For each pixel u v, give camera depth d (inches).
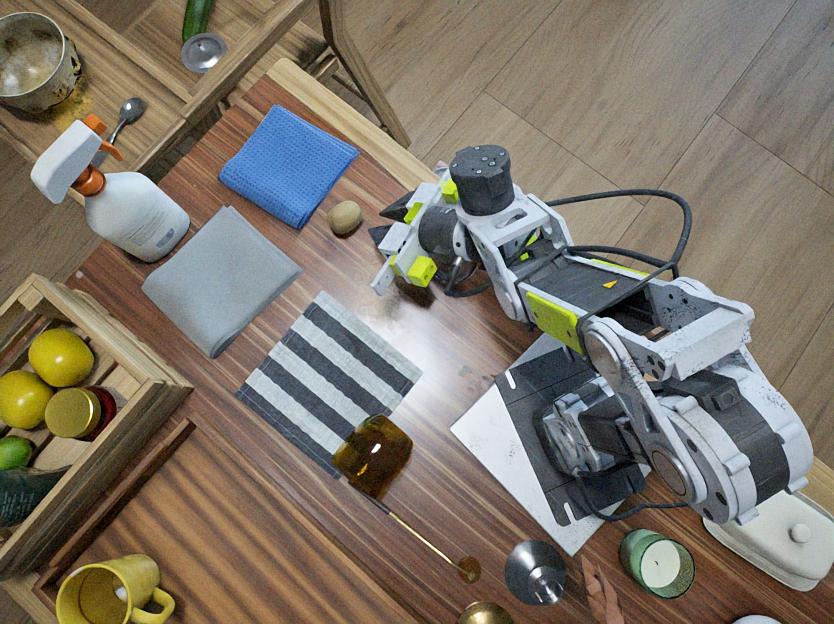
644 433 14.50
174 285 29.48
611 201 63.17
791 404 58.68
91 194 23.58
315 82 33.00
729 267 61.74
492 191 20.84
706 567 27.69
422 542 27.79
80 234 61.59
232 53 34.58
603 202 63.13
